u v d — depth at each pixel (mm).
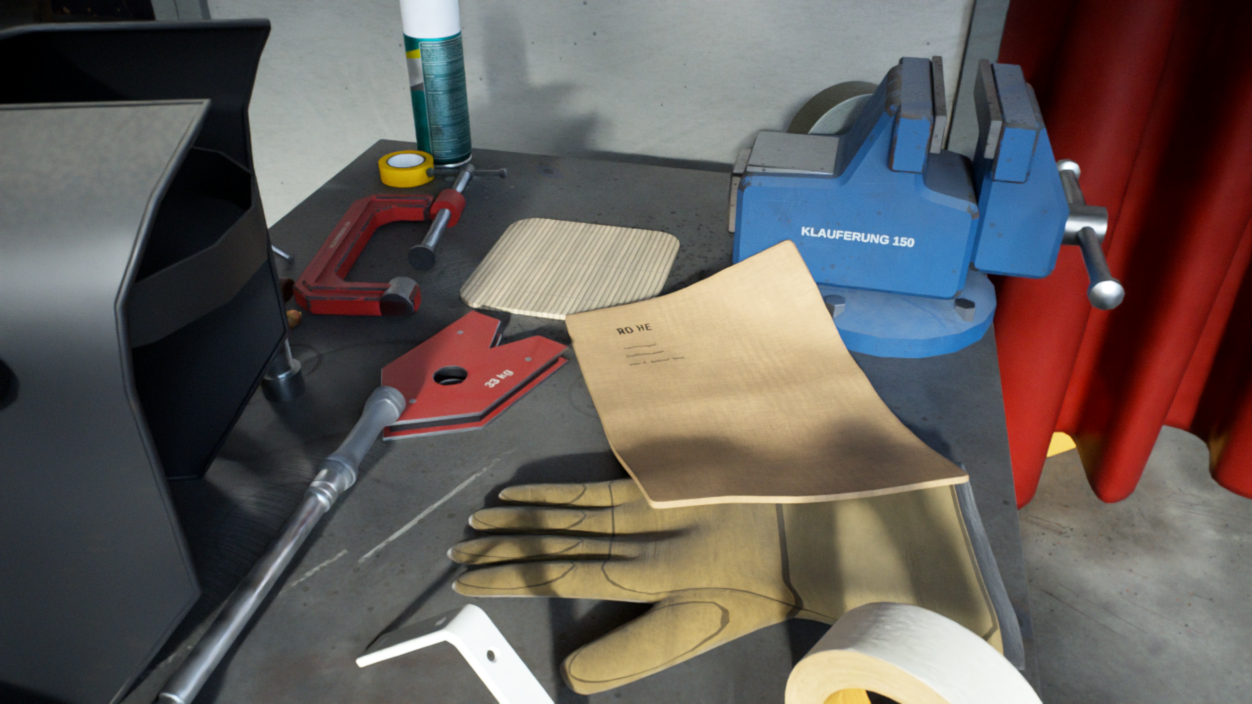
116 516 417
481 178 1090
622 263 916
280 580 587
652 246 945
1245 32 1162
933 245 776
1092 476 1541
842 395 740
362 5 1368
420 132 1092
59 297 365
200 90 532
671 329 812
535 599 576
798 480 623
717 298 827
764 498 591
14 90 519
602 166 1121
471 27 1348
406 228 984
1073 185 846
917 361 790
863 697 471
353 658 539
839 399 736
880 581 567
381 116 1455
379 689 522
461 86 1074
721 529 578
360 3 1367
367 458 683
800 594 556
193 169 535
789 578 565
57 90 522
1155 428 1449
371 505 643
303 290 832
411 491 654
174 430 648
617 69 1333
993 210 755
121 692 497
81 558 427
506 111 1404
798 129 949
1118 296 696
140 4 4922
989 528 629
